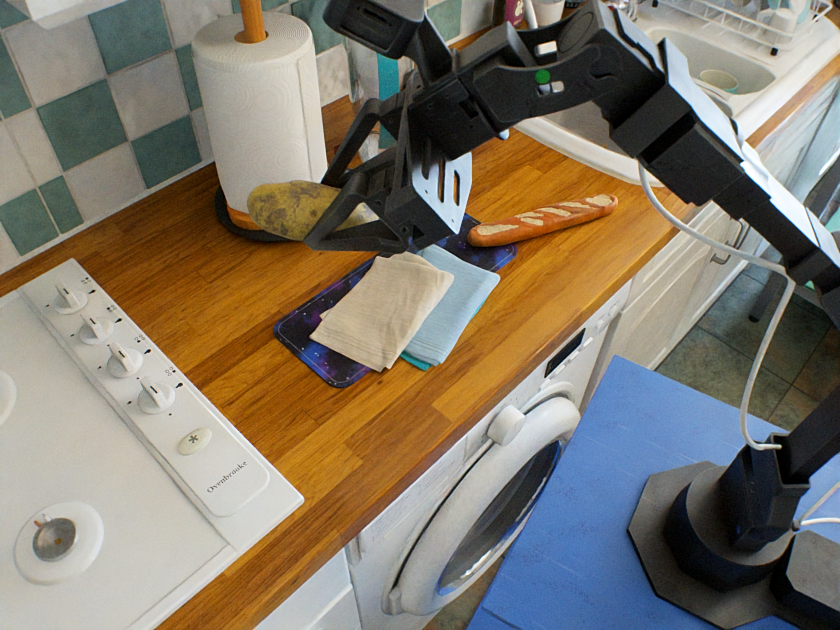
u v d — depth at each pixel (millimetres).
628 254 935
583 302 873
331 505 680
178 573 620
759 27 1320
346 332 809
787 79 1248
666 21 1423
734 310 2105
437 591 1087
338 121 1131
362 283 872
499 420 877
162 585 611
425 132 386
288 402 760
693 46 1401
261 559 641
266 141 823
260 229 919
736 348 2003
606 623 735
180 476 677
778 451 656
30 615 587
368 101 444
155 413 718
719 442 893
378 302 836
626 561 783
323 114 1144
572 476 855
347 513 675
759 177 392
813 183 2191
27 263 894
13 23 725
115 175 938
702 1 1372
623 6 1353
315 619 763
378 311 823
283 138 828
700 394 944
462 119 381
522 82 349
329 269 900
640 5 1466
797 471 620
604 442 889
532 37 382
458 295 843
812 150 1757
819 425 594
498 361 806
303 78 797
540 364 922
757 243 1952
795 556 733
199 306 851
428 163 375
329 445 725
